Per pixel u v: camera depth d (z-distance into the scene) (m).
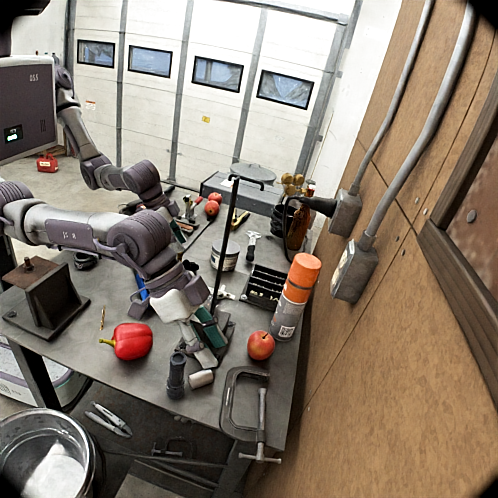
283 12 2.485
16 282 0.568
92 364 0.582
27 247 2.086
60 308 0.665
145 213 0.421
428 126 0.380
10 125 0.659
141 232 0.382
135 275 0.809
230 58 2.793
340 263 0.529
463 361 0.208
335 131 2.955
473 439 0.167
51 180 3.097
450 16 0.402
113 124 3.429
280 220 1.181
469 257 0.228
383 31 2.409
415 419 0.241
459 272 0.218
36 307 0.583
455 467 0.171
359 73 2.638
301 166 3.162
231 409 0.549
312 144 3.074
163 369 0.613
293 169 3.201
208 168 3.430
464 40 0.314
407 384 0.276
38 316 0.596
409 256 0.367
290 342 0.753
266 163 3.239
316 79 2.714
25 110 0.695
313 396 0.606
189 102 3.103
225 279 0.916
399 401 0.279
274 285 0.857
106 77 3.156
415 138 0.464
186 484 0.943
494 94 0.221
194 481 0.954
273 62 2.726
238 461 0.663
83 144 0.885
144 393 0.558
